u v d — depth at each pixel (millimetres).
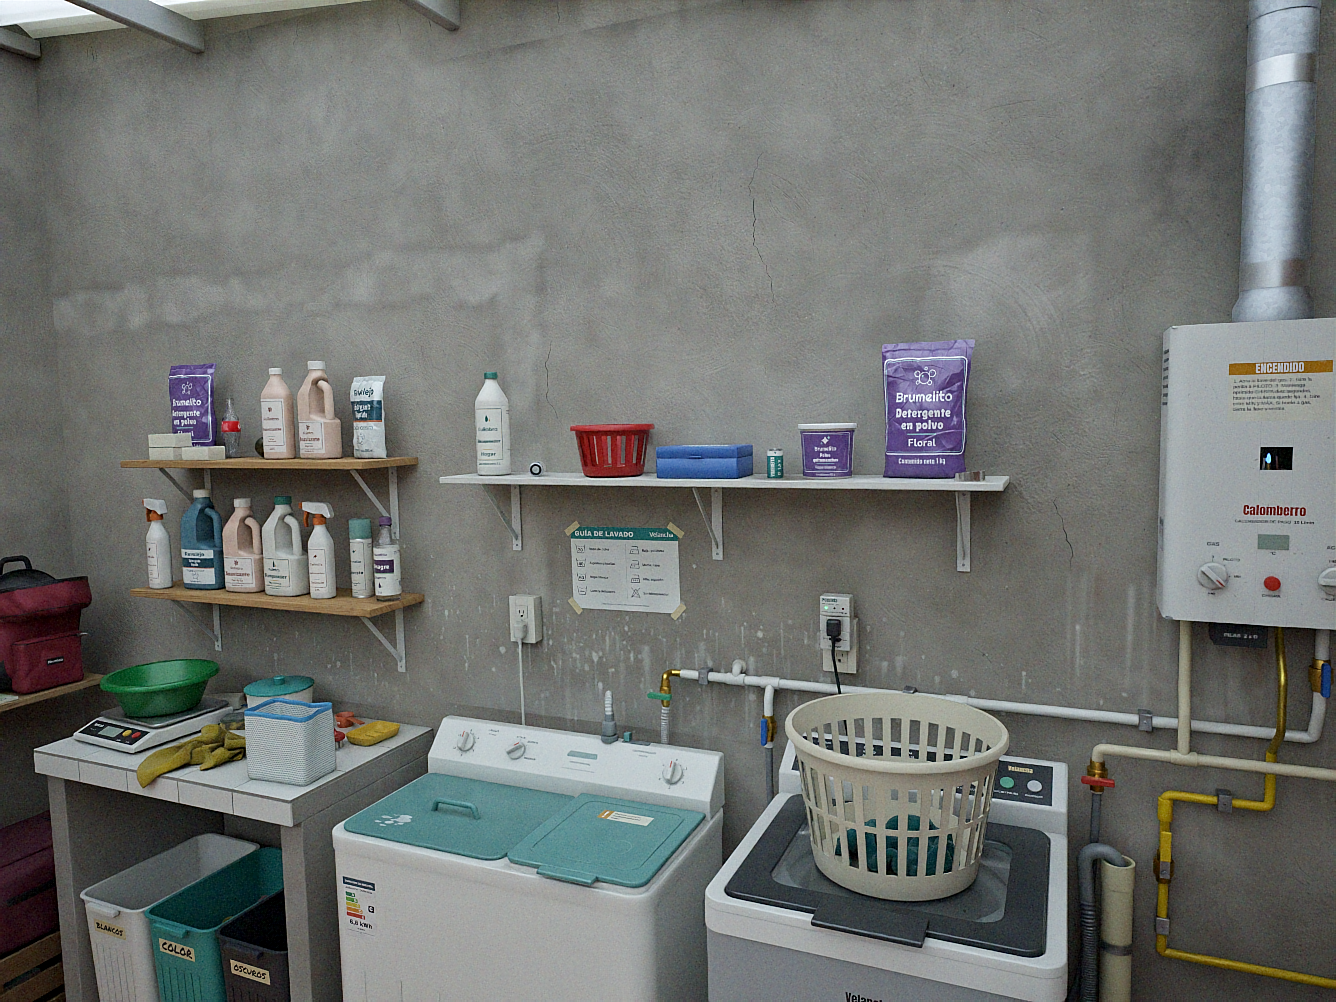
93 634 3125
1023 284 1867
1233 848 1805
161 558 2693
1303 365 1551
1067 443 1861
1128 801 1874
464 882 1880
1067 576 1884
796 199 2036
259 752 2209
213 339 2781
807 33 1994
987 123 1867
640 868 1779
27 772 3006
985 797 1502
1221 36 1695
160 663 2717
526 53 2271
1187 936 1853
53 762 2435
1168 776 1841
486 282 2376
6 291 2923
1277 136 1561
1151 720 1810
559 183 2267
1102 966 1837
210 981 2335
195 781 2223
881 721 2064
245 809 2160
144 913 2400
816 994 1463
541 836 1919
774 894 1516
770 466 1972
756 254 2084
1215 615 1636
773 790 2133
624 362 2240
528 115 2285
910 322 1962
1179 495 1644
